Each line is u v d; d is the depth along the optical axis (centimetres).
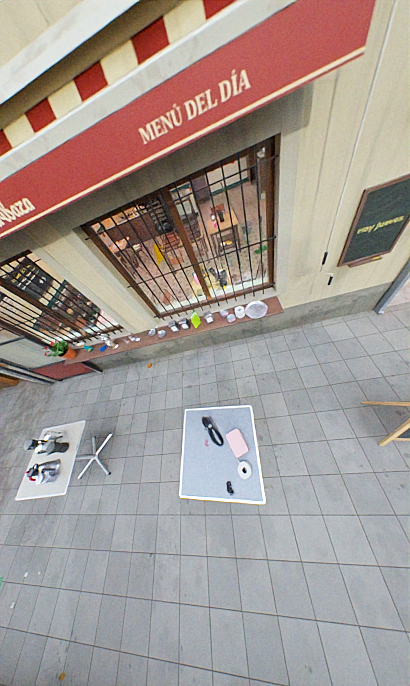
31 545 227.4
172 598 165.7
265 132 106.8
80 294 447.2
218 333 282.3
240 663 136.8
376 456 174.9
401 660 119.0
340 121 105.6
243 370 268.2
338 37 68.8
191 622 154.7
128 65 72.0
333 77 92.8
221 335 287.6
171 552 183.0
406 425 140.2
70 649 168.1
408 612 127.2
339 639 129.7
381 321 244.4
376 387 205.4
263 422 221.8
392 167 125.0
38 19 76.0
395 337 228.0
